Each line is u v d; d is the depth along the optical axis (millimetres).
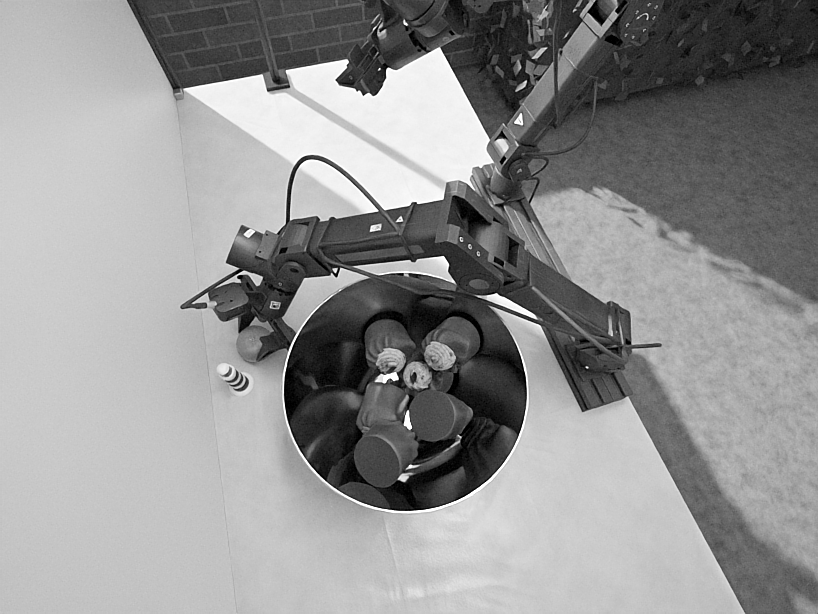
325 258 526
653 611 613
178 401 598
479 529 654
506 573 630
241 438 706
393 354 626
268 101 1054
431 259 863
